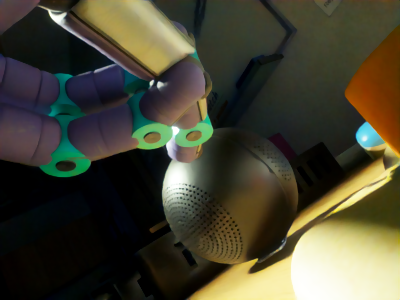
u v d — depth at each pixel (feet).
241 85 3.058
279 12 2.739
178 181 0.623
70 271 13.434
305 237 0.190
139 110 0.312
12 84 0.302
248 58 3.216
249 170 0.584
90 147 0.309
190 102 0.293
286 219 0.616
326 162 1.549
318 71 2.681
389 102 0.224
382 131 0.250
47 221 15.119
